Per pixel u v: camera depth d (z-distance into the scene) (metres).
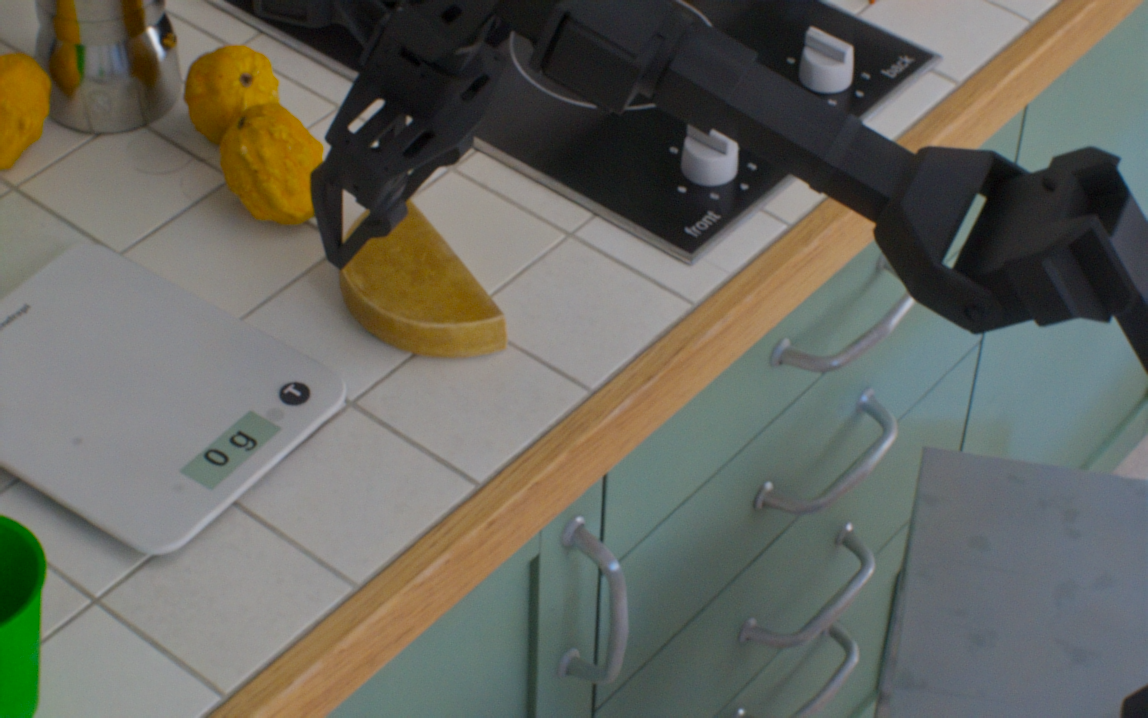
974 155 1.218
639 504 1.523
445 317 1.391
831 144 1.195
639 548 1.555
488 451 1.352
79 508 1.287
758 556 1.737
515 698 1.529
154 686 1.222
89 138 1.554
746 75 1.207
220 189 1.518
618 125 1.567
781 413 1.646
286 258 1.470
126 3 1.498
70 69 1.525
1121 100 1.943
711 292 1.458
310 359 1.378
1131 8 1.762
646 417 1.411
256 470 1.312
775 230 1.501
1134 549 1.497
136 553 1.288
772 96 1.204
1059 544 1.499
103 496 1.294
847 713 2.113
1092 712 1.400
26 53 1.622
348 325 1.427
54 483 1.300
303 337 1.418
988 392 1.985
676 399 1.433
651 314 1.440
